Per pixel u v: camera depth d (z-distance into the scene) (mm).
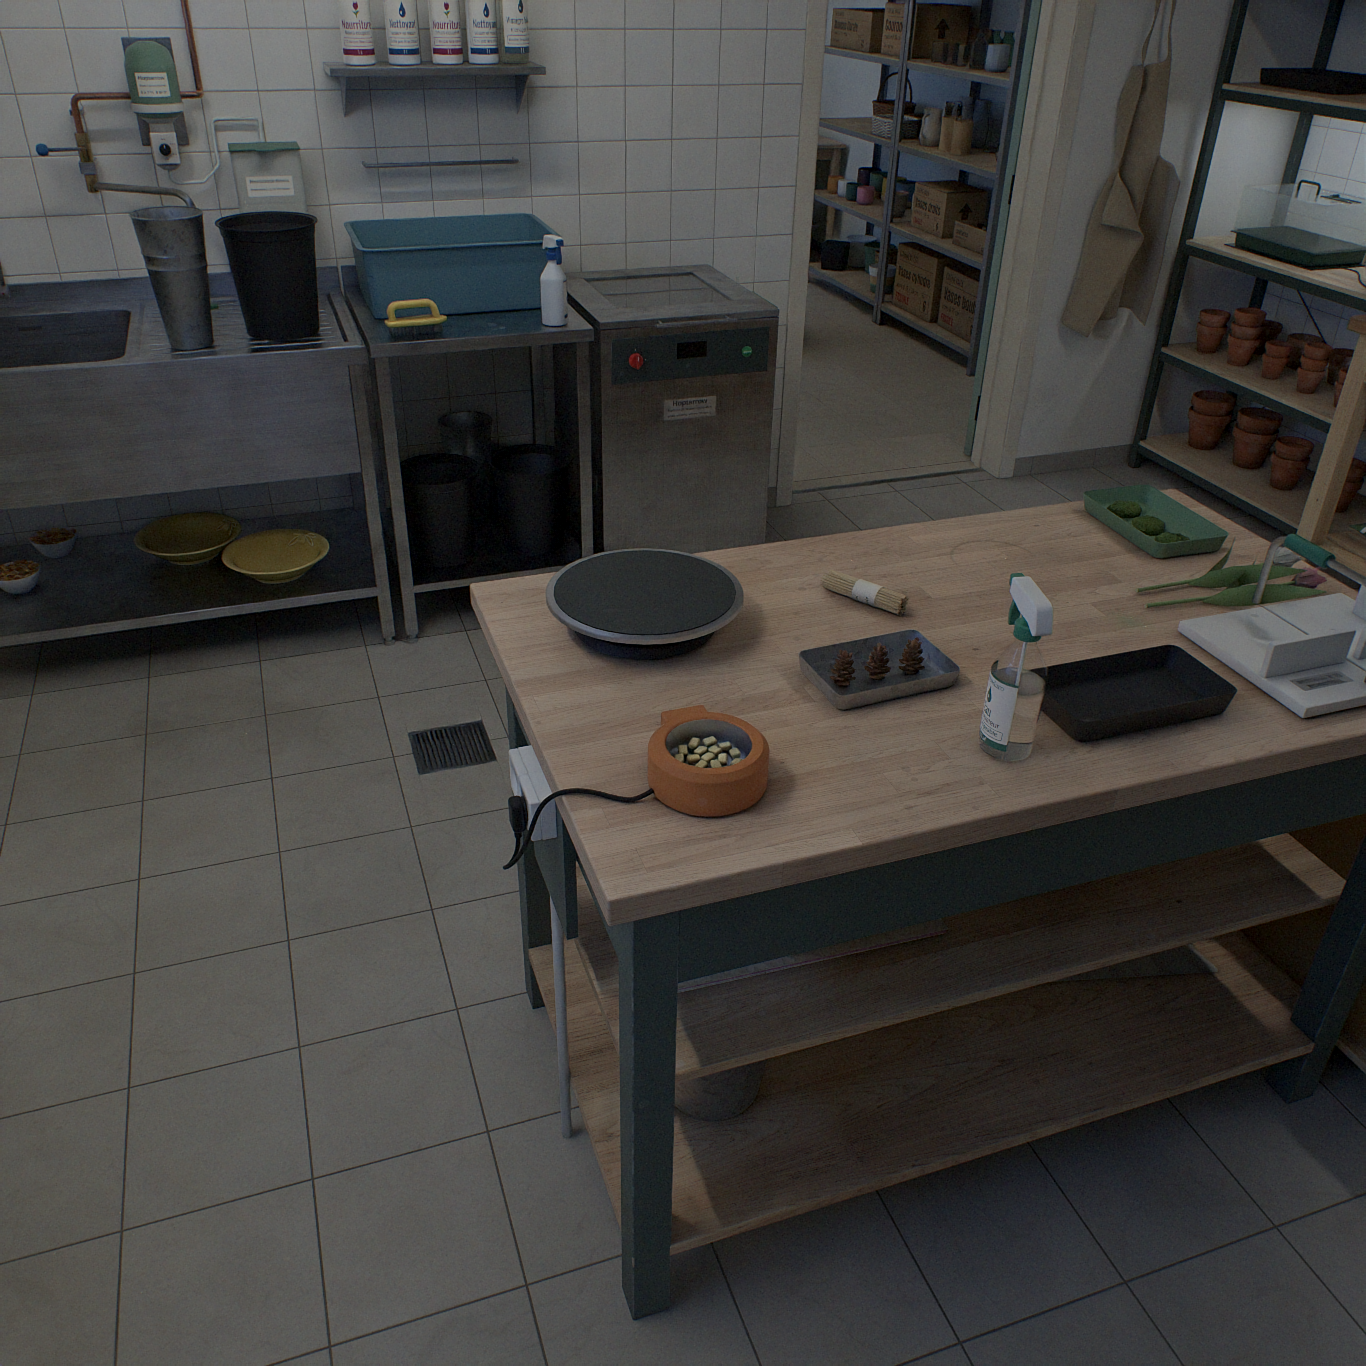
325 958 2458
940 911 1575
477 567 3591
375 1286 1863
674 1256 1915
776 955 1510
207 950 2471
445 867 2707
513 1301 1847
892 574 2004
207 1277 1870
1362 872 1946
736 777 1411
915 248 6315
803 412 5405
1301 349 4360
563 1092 2038
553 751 1546
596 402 3440
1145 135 4126
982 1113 1964
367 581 3466
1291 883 2021
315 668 3431
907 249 6365
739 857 1374
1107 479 4789
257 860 2714
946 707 1655
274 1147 2073
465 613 3729
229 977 2408
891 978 1816
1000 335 4587
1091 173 4233
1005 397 4632
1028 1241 1950
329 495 3895
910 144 6154
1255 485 4447
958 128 5806
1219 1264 1922
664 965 1447
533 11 3386
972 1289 1878
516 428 3993
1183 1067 2054
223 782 2961
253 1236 1930
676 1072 1656
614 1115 1946
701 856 1374
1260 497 4349
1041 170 4211
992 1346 1802
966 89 6313
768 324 3440
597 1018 2121
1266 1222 1988
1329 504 3782
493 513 3932
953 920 1927
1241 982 2227
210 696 3294
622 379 3372
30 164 3171
